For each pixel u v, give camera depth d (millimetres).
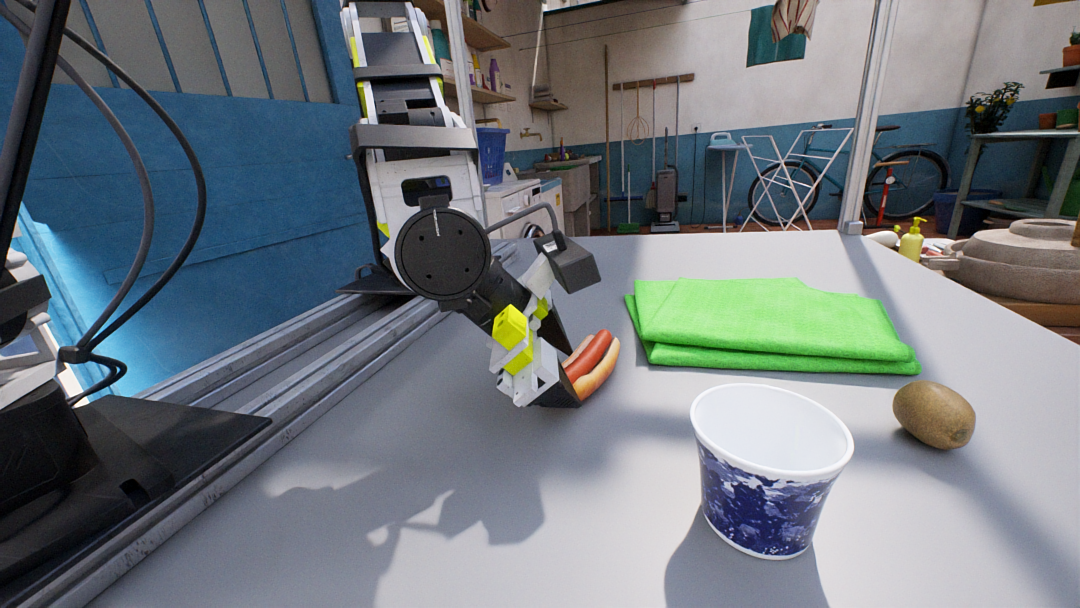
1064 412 341
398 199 295
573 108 4695
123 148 900
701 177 4586
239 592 259
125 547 279
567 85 4627
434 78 369
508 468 338
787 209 4467
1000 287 1012
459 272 267
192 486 317
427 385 475
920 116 3891
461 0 2292
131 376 935
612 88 4515
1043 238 998
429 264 261
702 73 4240
